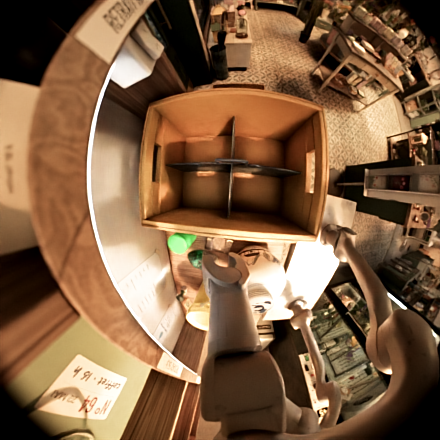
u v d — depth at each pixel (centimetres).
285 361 46.2
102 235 18.6
